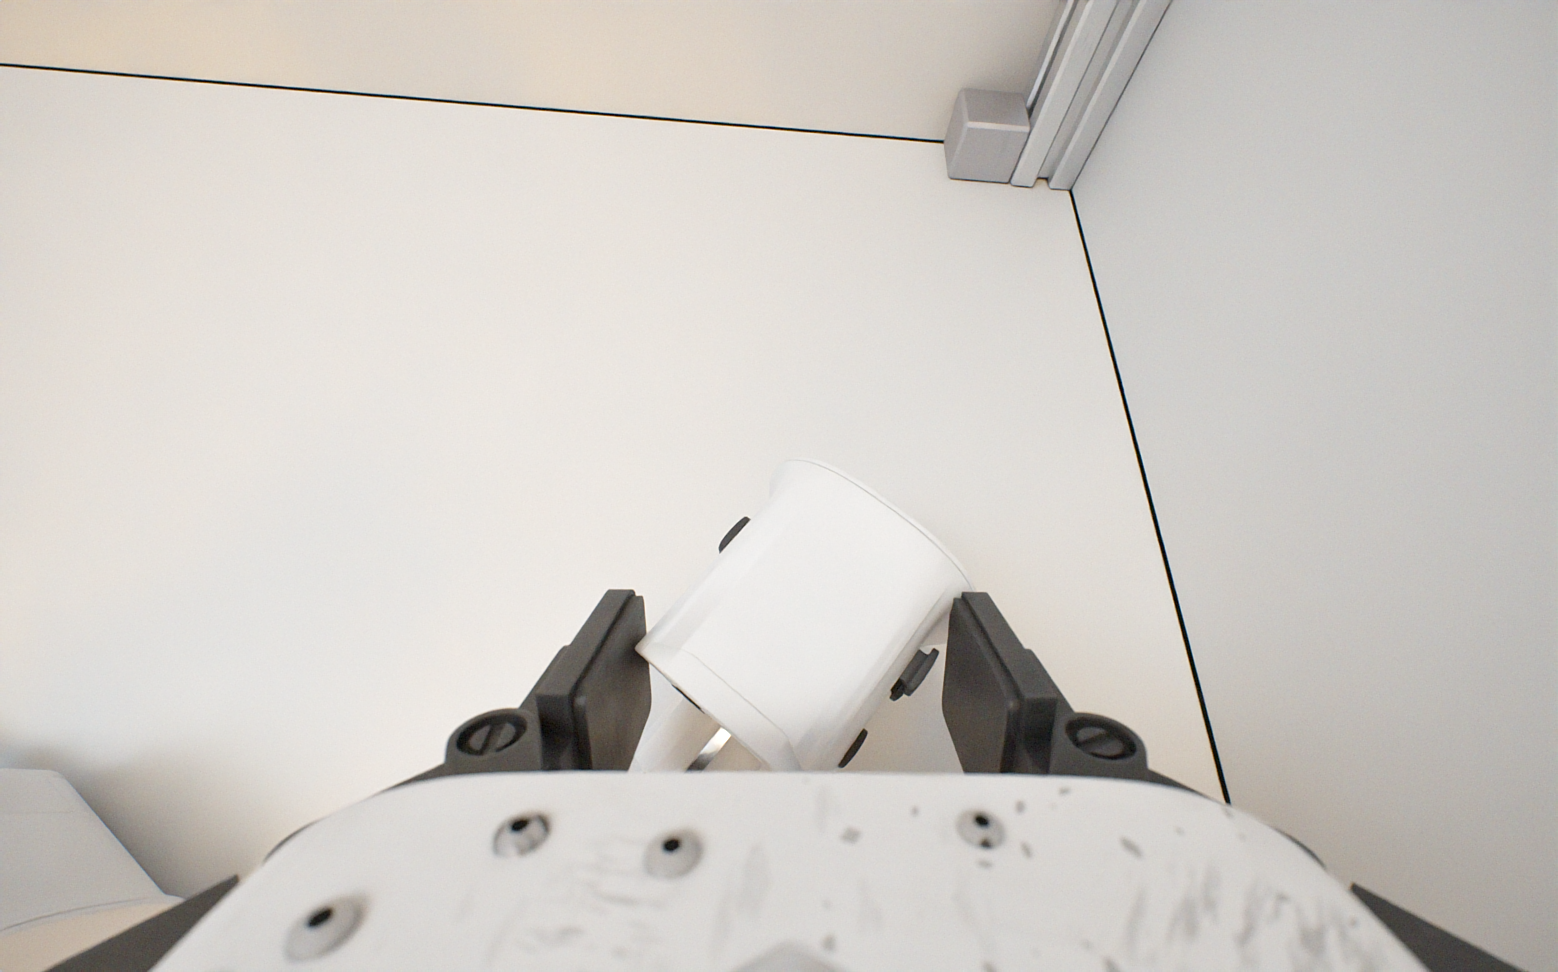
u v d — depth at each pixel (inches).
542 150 10.75
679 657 4.51
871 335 9.45
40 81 10.61
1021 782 2.35
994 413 8.97
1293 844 2.16
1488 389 4.57
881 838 2.09
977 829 2.08
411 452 8.03
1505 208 4.52
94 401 8.02
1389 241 5.36
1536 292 4.31
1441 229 4.95
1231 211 7.26
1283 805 6.16
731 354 9.10
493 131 10.88
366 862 2.01
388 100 11.04
